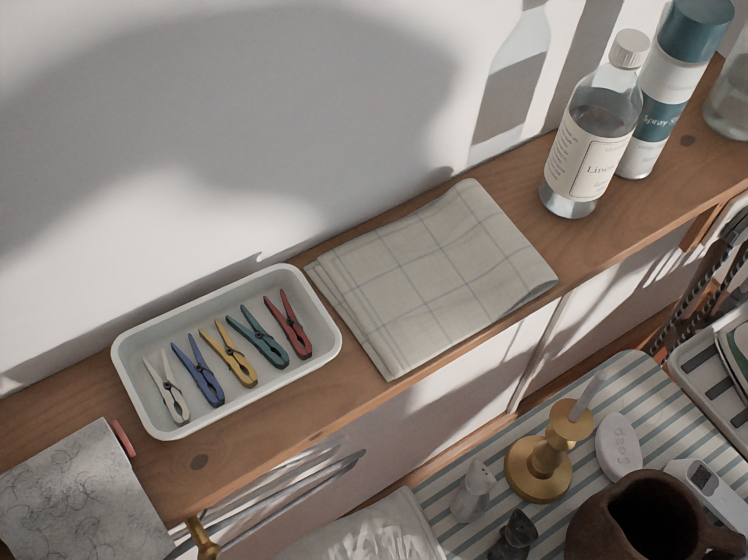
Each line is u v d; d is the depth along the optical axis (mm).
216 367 713
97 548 607
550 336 1532
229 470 667
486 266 789
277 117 627
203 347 723
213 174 632
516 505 1001
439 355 744
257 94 595
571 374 1915
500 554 933
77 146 531
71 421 678
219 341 727
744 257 1146
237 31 539
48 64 473
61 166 536
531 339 1524
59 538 609
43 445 664
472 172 872
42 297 621
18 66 462
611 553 830
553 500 1003
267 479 1233
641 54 686
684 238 984
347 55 622
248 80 579
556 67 824
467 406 1611
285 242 767
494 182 867
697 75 767
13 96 475
